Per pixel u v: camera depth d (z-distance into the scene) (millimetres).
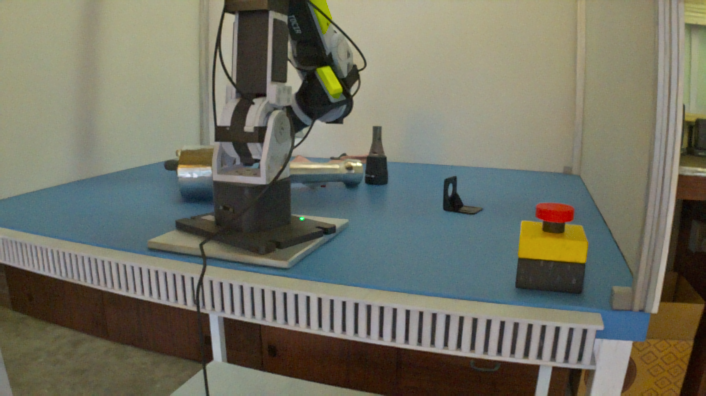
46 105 986
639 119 558
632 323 447
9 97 888
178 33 1395
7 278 2381
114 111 1193
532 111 1261
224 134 633
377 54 1357
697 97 1986
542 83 1240
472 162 1335
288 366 1958
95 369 1959
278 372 1977
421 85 1337
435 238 690
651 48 492
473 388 1772
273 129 632
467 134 1325
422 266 580
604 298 480
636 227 546
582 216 815
